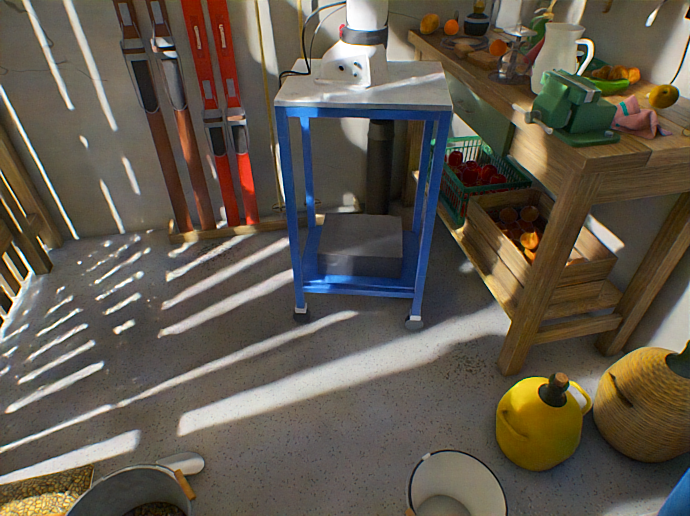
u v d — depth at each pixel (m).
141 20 1.639
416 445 1.343
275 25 1.746
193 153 1.904
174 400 1.467
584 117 0.990
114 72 1.730
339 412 1.430
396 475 1.274
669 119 1.109
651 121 1.007
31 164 1.886
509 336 1.448
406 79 1.269
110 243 2.130
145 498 1.108
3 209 1.731
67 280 1.927
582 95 0.917
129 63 1.721
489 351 1.615
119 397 1.478
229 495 1.235
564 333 1.457
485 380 1.519
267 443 1.351
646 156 0.986
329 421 1.406
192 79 1.807
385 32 1.165
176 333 1.691
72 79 1.714
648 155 0.985
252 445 1.346
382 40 1.169
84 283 1.912
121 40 1.604
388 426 1.391
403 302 1.810
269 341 1.658
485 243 1.630
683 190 1.135
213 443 1.352
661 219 1.372
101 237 2.168
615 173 1.046
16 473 1.286
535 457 1.193
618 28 1.427
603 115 0.998
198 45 1.710
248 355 1.608
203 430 1.385
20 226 1.791
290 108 1.161
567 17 1.641
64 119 1.800
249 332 1.692
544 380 1.239
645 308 1.437
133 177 2.020
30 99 1.727
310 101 1.143
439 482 1.195
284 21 1.744
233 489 1.247
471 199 1.684
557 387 1.139
